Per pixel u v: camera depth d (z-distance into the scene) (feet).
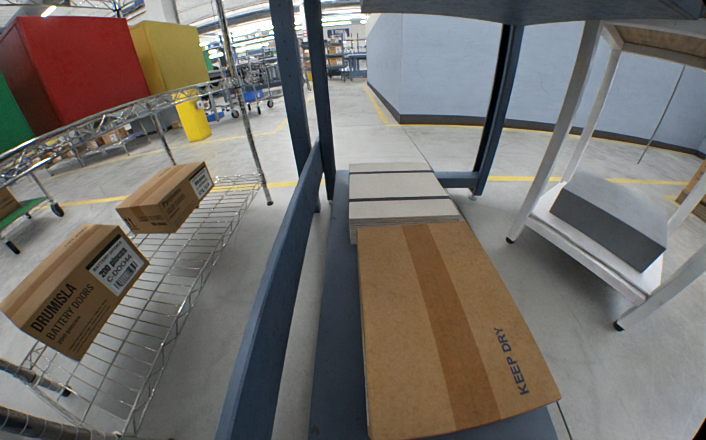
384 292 0.951
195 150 6.008
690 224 1.889
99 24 0.707
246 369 0.637
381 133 5.615
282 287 1.085
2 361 0.576
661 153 4.892
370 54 13.071
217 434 0.457
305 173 1.779
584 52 0.990
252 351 0.698
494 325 0.757
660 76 3.812
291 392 1.275
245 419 0.559
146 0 3.903
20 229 3.259
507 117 5.852
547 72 4.796
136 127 9.935
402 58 5.109
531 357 0.622
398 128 5.948
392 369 0.683
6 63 0.411
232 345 1.549
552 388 0.515
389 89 7.472
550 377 0.546
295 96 2.012
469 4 1.094
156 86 1.309
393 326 0.818
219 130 7.829
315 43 1.788
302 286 2.021
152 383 1.221
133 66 1.010
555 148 1.475
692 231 1.764
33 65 0.459
